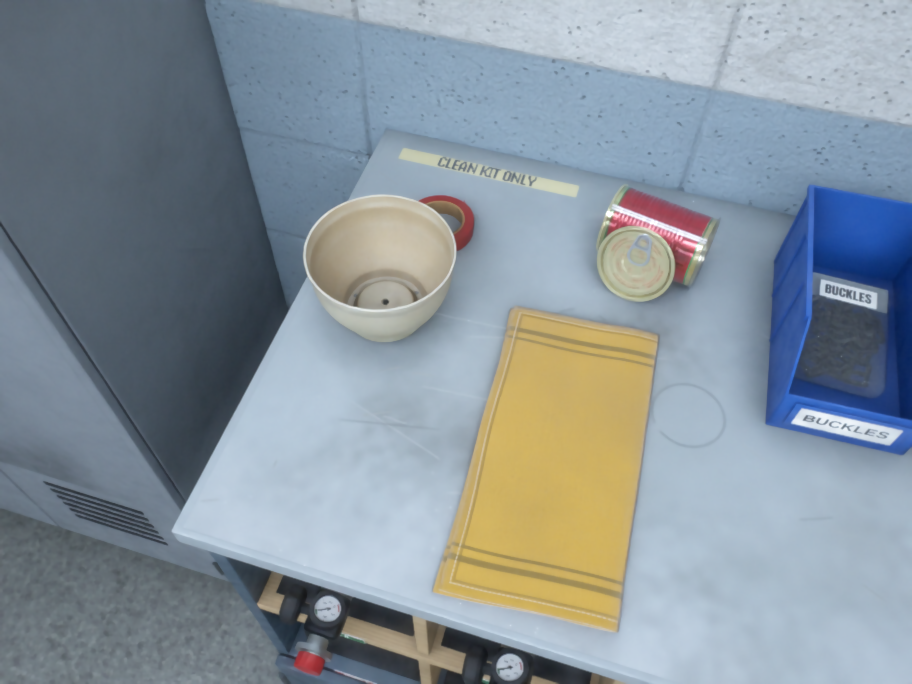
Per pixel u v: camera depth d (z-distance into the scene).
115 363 1.048
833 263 0.963
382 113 1.103
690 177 1.035
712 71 0.907
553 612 0.729
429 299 0.820
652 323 0.929
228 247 1.273
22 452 1.348
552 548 0.765
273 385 0.877
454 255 0.845
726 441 0.842
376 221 0.919
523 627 0.732
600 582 0.746
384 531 0.783
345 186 1.246
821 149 0.944
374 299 0.925
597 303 0.945
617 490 0.800
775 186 1.005
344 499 0.802
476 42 0.971
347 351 0.904
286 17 1.023
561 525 0.778
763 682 0.706
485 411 0.848
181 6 0.995
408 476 0.817
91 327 0.979
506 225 1.015
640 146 1.019
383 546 0.774
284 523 0.787
